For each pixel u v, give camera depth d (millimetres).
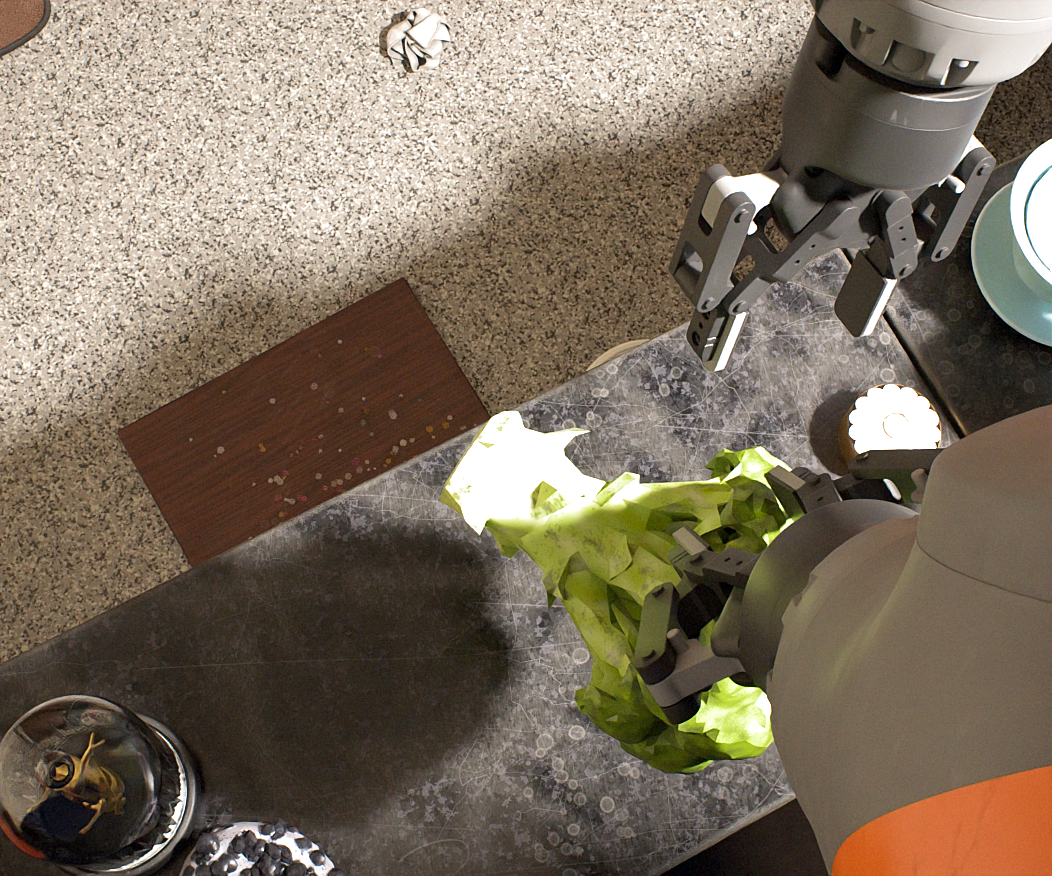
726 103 1964
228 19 1969
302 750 839
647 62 1976
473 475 675
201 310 1861
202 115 1931
